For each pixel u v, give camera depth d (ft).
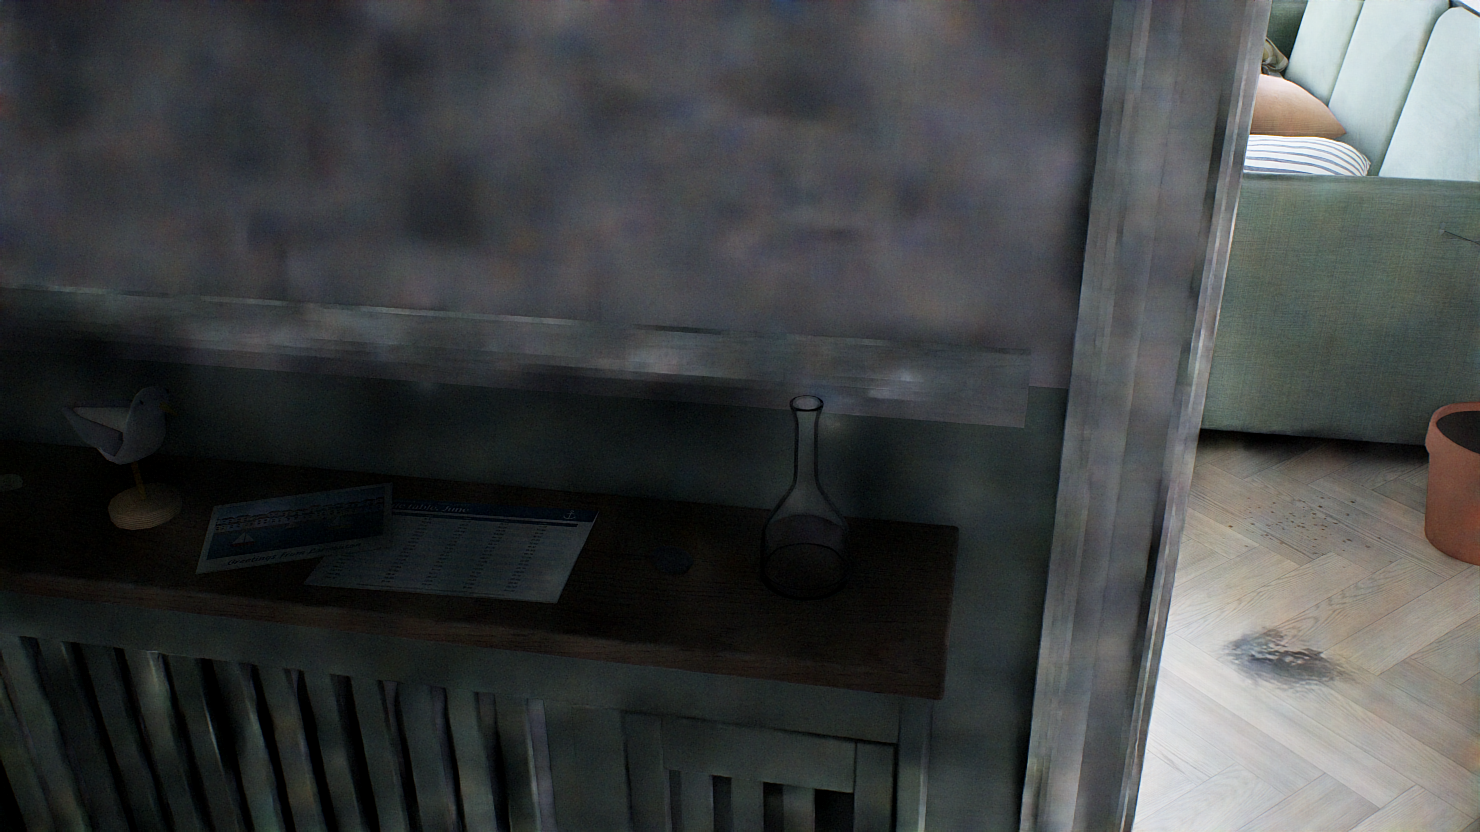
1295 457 9.171
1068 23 2.812
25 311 3.679
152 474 3.752
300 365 3.592
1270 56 12.905
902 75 2.934
